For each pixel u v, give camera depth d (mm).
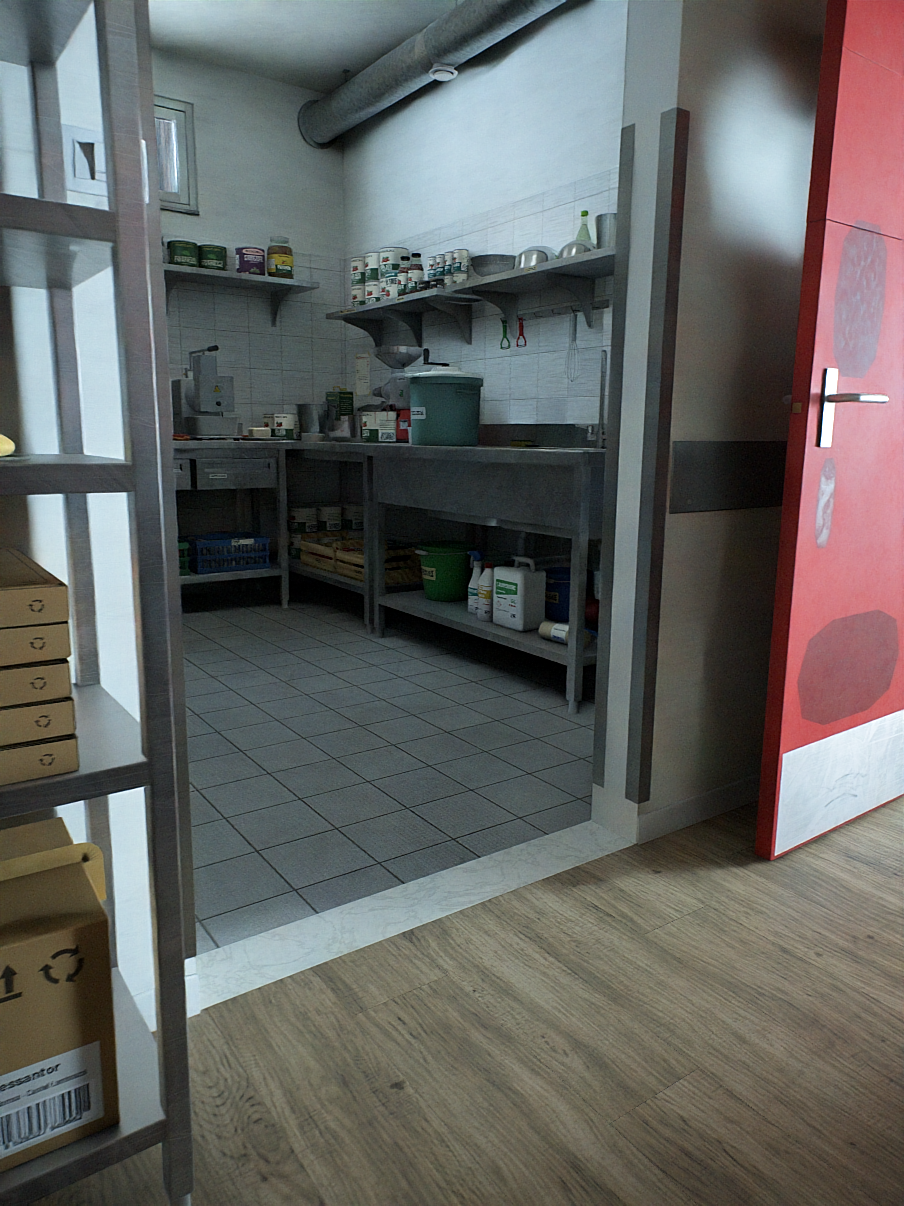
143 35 1159
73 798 890
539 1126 1203
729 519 2038
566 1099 1251
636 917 1718
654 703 1983
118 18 803
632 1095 1261
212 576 4412
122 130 818
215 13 4118
